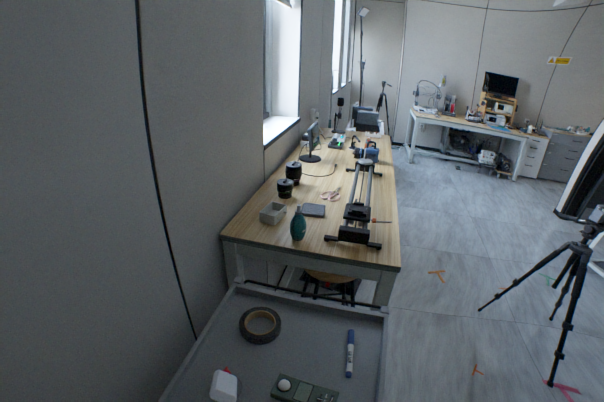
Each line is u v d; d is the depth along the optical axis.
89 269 0.468
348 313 0.767
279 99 1.827
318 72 2.217
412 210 3.004
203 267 0.921
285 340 0.700
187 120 0.721
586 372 1.321
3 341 0.330
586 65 3.605
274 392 0.548
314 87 2.154
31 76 0.317
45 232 0.371
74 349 0.434
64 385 0.419
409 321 1.712
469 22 3.814
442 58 4.222
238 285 0.836
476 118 4.058
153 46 0.535
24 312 0.349
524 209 3.102
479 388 1.254
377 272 0.888
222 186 0.978
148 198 0.622
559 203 2.960
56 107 0.359
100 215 0.486
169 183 0.692
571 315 1.185
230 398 0.483
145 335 0.646
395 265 0.849
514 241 2.486
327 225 1.040
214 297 1.024
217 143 0.898
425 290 1.957
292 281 2.041
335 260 0.893
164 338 0.730
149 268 0.652
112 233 0.523
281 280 1.915
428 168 4.166
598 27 3.416
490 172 4.058
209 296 0.984
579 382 1.274
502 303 1.787
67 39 0.351
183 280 0.809
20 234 0.334
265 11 1.534
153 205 0.643
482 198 3.330
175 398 0.533
